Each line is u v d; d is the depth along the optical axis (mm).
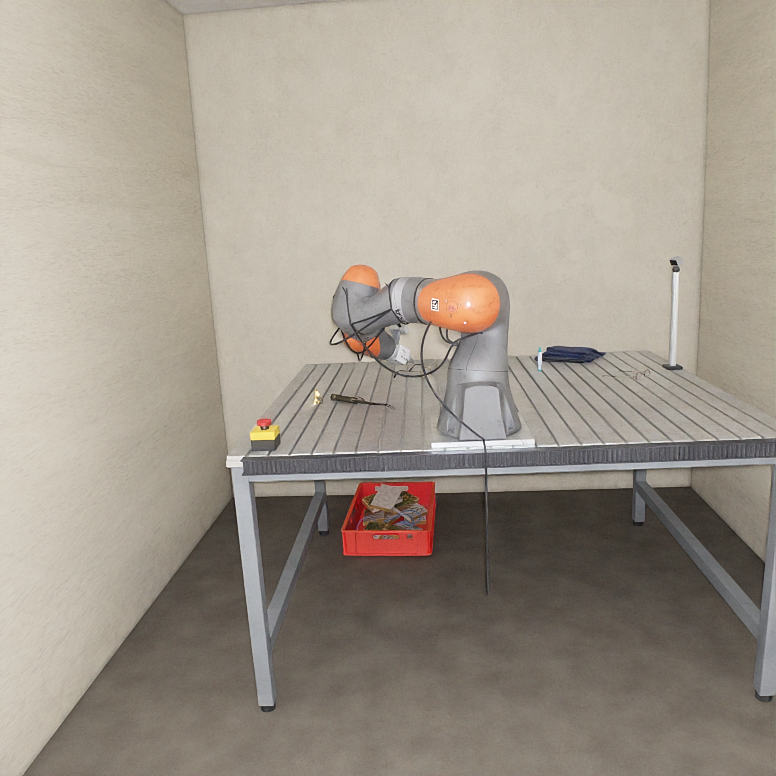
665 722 1893
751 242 2760
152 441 2749
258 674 2001
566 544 3006
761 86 2603
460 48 3169
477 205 3325
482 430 1803
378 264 3424
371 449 1834
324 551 3066
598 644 2274
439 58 3185
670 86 3139
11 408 1842
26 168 1940
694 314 3366
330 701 2066
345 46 3203
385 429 2013
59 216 2111
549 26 3119
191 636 2447
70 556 2107
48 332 2034
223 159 3362
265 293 3498
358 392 2552
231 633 2455
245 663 2274
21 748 1809
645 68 3129
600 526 3165
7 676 1770
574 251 3341
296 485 3725
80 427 2199
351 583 2771
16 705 1800
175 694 2129
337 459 1794
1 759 1723
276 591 2298
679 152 3202
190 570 2947
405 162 3304
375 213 3369
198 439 3271
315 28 3194
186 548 3065
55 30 2103
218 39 3235
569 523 3216
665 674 2098
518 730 1901
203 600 2693
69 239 2167
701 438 1775
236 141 3338
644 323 3394
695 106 3150
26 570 1878
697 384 2350
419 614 2519
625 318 3396
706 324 3276
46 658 1951
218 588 2782
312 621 2509
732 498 3037
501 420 1794
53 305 2065
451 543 3079
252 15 3200
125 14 2602
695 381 2395
